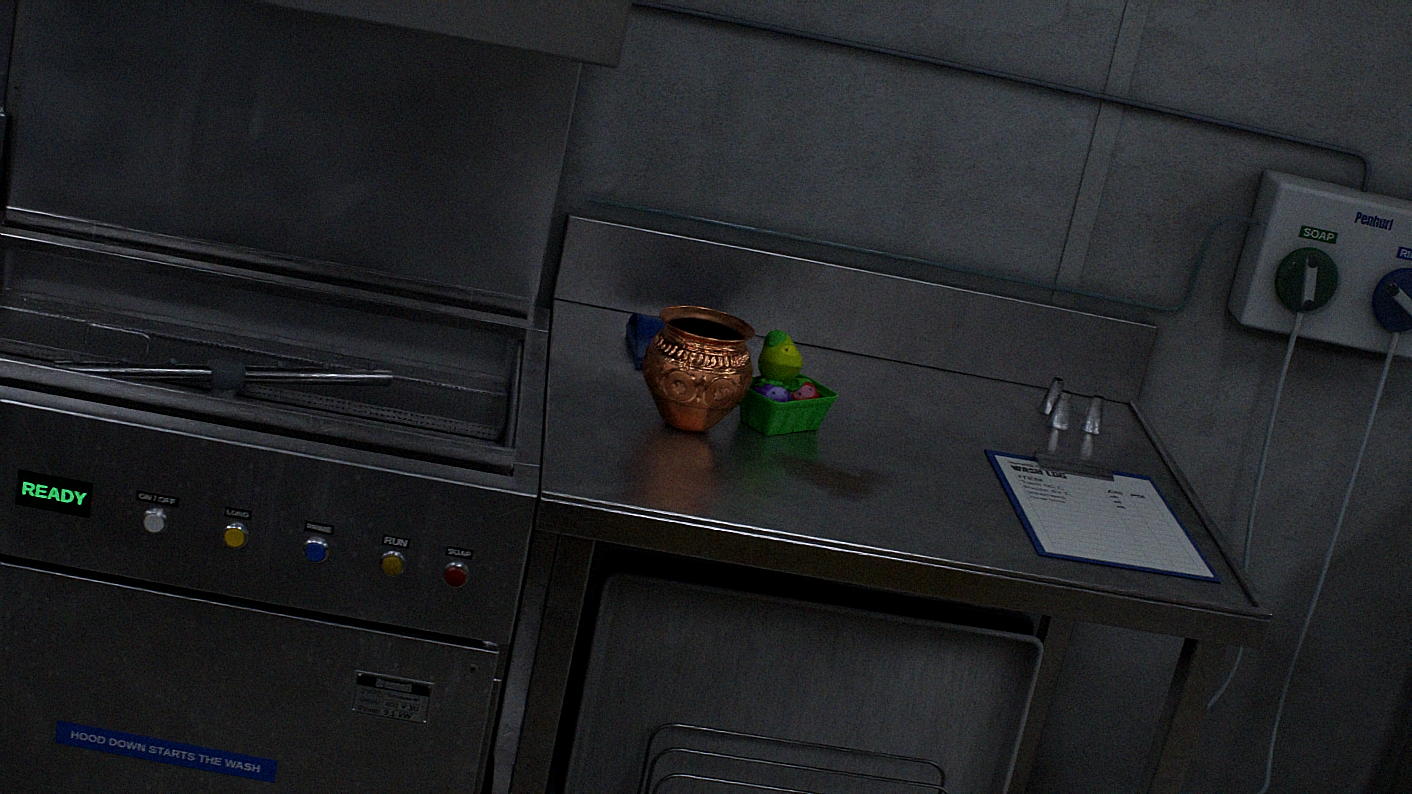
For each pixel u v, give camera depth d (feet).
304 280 9.485
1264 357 10.286
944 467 8.939
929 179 9.919
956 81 9.770
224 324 9.669
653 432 8.633
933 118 9.823
